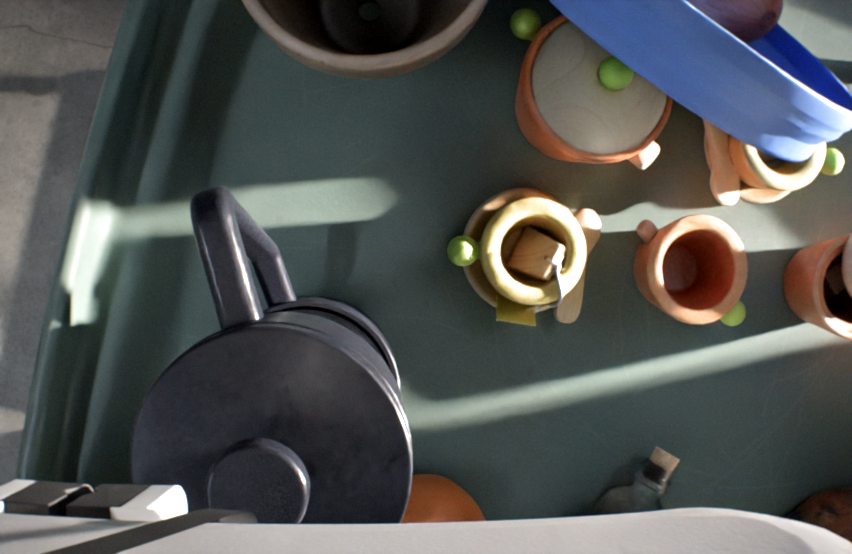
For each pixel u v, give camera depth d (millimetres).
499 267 360
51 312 352
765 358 406
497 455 398
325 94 388
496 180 395
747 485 408
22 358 1144
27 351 1145
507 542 66
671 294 388
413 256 393
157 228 385
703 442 405
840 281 377
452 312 395
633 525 68
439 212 393
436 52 296
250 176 387
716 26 235
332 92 388
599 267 399
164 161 384
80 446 385
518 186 395
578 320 399
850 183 407
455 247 360
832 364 409
